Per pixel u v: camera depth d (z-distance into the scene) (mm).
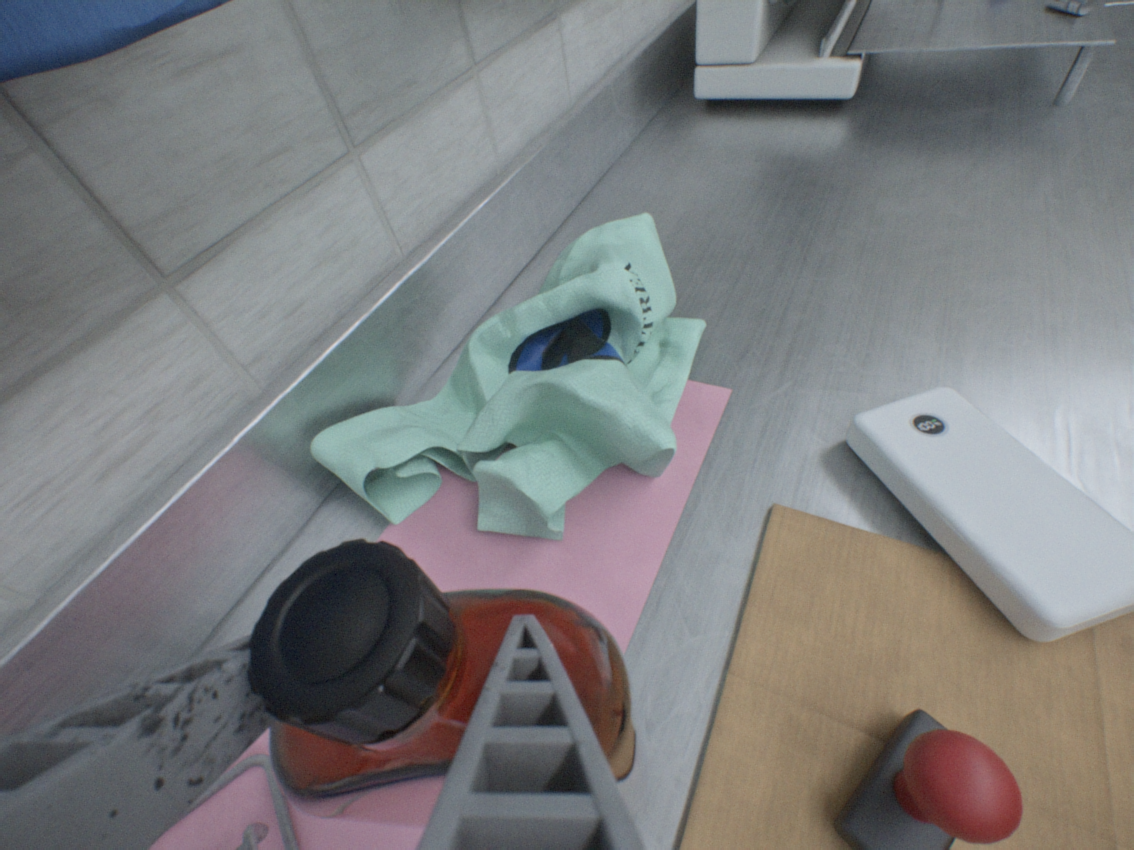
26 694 249
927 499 278
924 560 278
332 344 354
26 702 250
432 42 387
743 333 420
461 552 334
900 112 614
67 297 242
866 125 608
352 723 84
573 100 577
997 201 473
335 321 375
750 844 217
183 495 290
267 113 298
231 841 253
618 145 653
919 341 383
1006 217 457
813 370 382
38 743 65
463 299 462
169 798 72
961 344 374
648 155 655
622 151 668
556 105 550
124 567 273
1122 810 205
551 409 327
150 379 281
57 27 149
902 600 267
